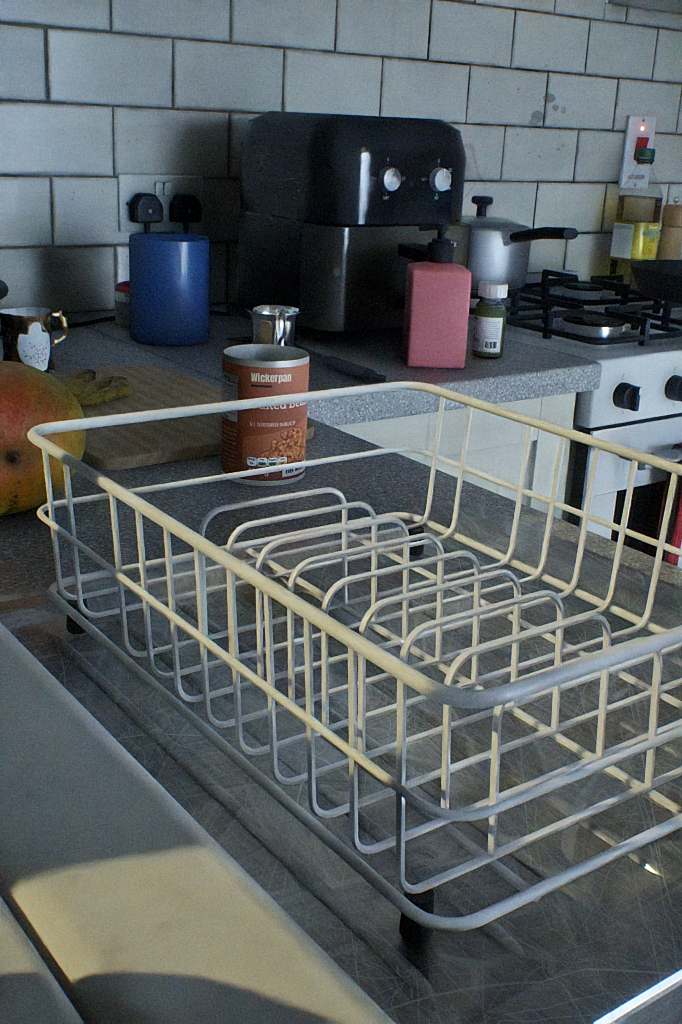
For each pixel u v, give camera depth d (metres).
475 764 0.584
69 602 0.696
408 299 1.490
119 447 1.039
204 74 1.772
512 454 1.599
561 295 2.177
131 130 1.728
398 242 1.586
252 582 0.479
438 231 1.474
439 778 0.570
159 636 0.708
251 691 0.646
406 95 2.006
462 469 0.819
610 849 0.476
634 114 2.356
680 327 1.909
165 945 0.201
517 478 1.620
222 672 0.666
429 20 1.992
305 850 0.509
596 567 0.837
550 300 1.863
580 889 0.492
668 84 2.390
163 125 1.756
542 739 0.611
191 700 0.582
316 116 1.552
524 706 0.645
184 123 1.776
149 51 1.709
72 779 0.249
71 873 0.218
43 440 0.653
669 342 1.767
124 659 0.620
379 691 0.653
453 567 0.841
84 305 1.766
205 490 0.971
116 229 1.760
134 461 1.019
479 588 0.603
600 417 1.640
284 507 0.939
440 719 0.620
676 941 0.454
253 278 1.690
